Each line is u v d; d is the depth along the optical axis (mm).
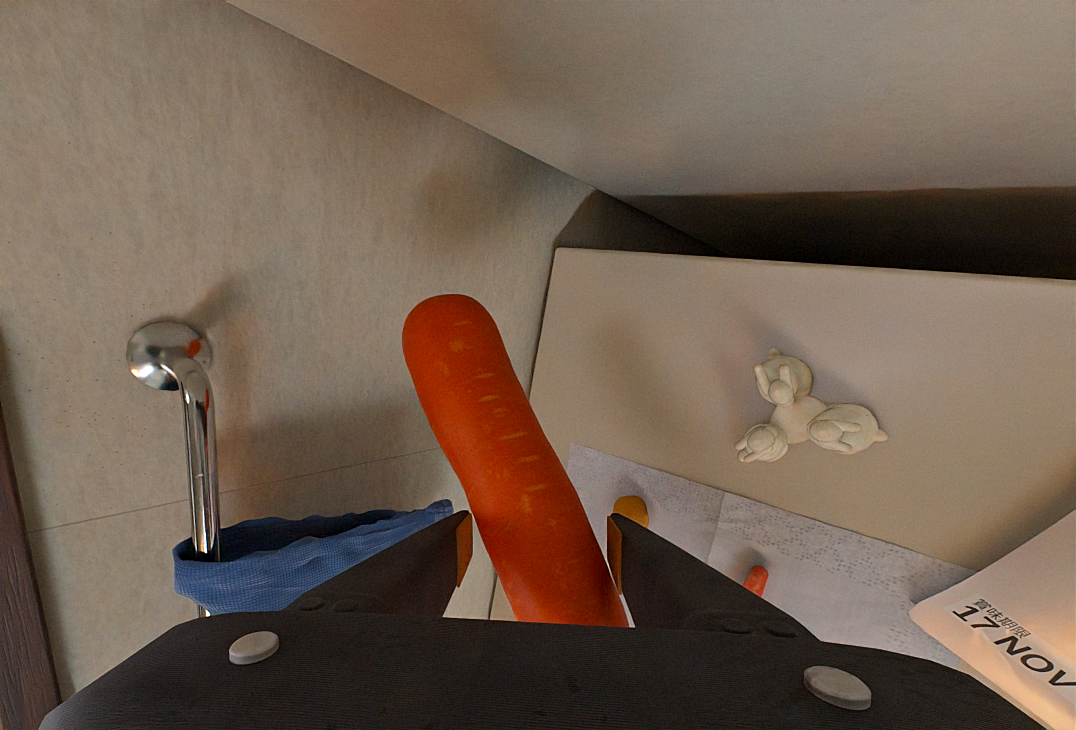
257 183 205
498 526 155
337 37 173
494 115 229
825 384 246
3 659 186
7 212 155
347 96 221
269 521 225
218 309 210
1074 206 233
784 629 70
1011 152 184
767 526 275
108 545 208
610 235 422
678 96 179
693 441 300
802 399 251
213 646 58
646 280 309
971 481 212
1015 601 197
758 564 281
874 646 245
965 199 247
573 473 371
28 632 189
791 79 155
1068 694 192
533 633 59
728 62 150
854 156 212
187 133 182
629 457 335
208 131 187
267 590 204
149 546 221
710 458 294
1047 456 195
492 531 157
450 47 168
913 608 225
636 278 314
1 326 163
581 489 368
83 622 211
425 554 117
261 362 232
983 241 329
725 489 290
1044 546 191
